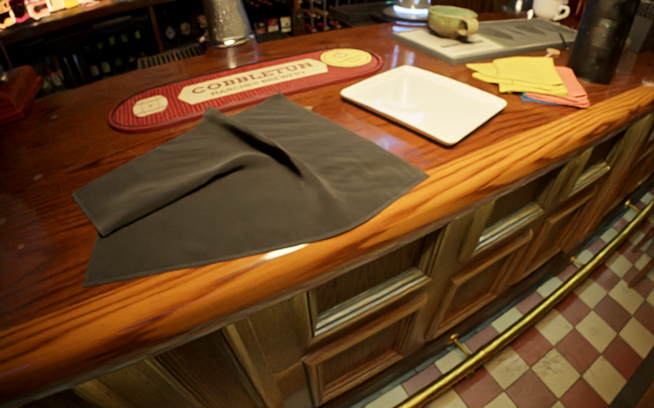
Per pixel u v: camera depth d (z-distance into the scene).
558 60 0.674
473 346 1.221
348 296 0.623
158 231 0.305
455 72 0.592
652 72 0.677
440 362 1.182
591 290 1.370
